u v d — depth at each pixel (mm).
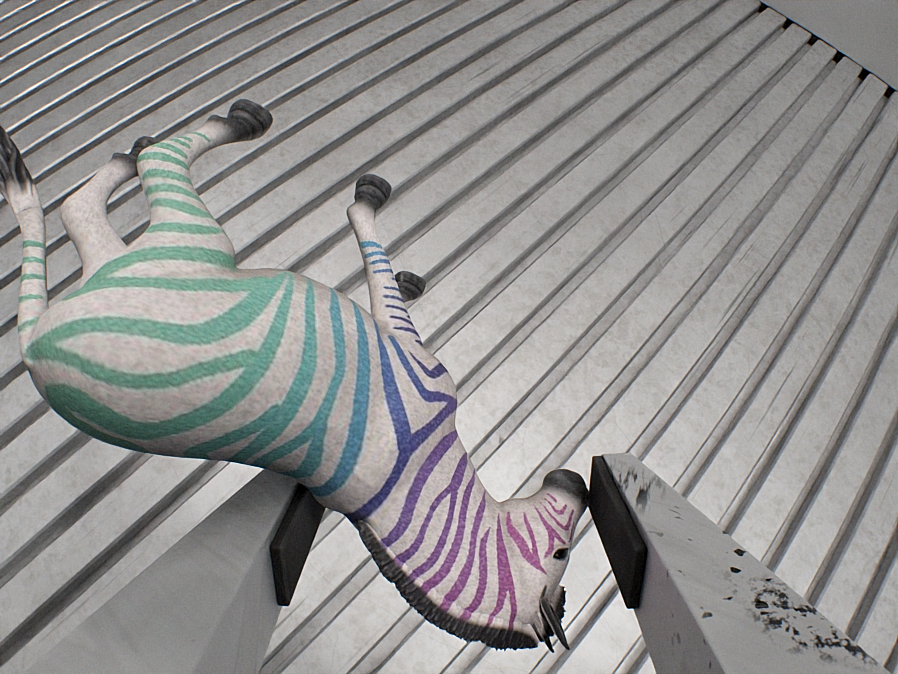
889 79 559
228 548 84
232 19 504
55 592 282
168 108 445
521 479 335
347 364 89
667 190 465
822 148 496
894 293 426
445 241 406
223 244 84
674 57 533
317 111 457
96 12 500
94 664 59
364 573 315
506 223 434
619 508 99
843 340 401
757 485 348
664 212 438
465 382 369
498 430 360
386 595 300
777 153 485
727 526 342
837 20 560
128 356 69
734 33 588
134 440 75
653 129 480
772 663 59
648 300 399
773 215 449
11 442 315
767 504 339
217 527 90
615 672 301
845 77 558
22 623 273
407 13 525
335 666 282
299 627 289
